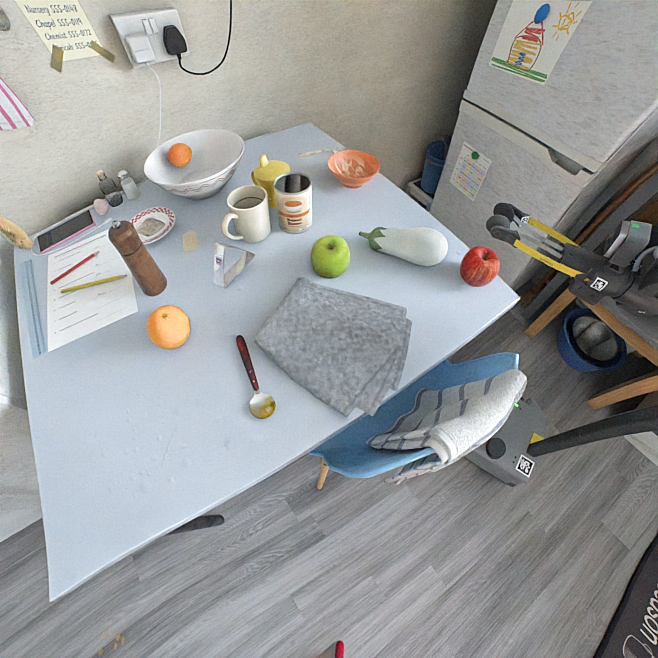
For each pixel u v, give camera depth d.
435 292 0.619
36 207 0.782
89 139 0.742
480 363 0.649
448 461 0.395
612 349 1.243
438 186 1.402
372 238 0.638
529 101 0.858
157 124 0.816
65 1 0.568
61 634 0.868
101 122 0.729
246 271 0.646
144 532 0.407
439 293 0.617
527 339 1.400
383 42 0.970
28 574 0.939
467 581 0.927
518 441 1.017
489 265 0.570
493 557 0.960
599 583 0.919
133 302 0.611
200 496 0.438
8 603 0.908
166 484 0.444
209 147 0.792
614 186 1.027
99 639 0.859
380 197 0.761
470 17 1.065
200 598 0.910
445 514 1.045
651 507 1.027
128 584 0.924
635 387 1.019
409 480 1.114
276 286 0.626
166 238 0.699
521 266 1.211
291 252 0.670
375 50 0.980
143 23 0.612
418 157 1.573
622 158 0.869
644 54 0.654
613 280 0.405
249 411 0.505
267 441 0.482
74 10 0.579
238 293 0.619
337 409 0.494
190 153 0.748
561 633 0.861
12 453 0.640
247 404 0.511
